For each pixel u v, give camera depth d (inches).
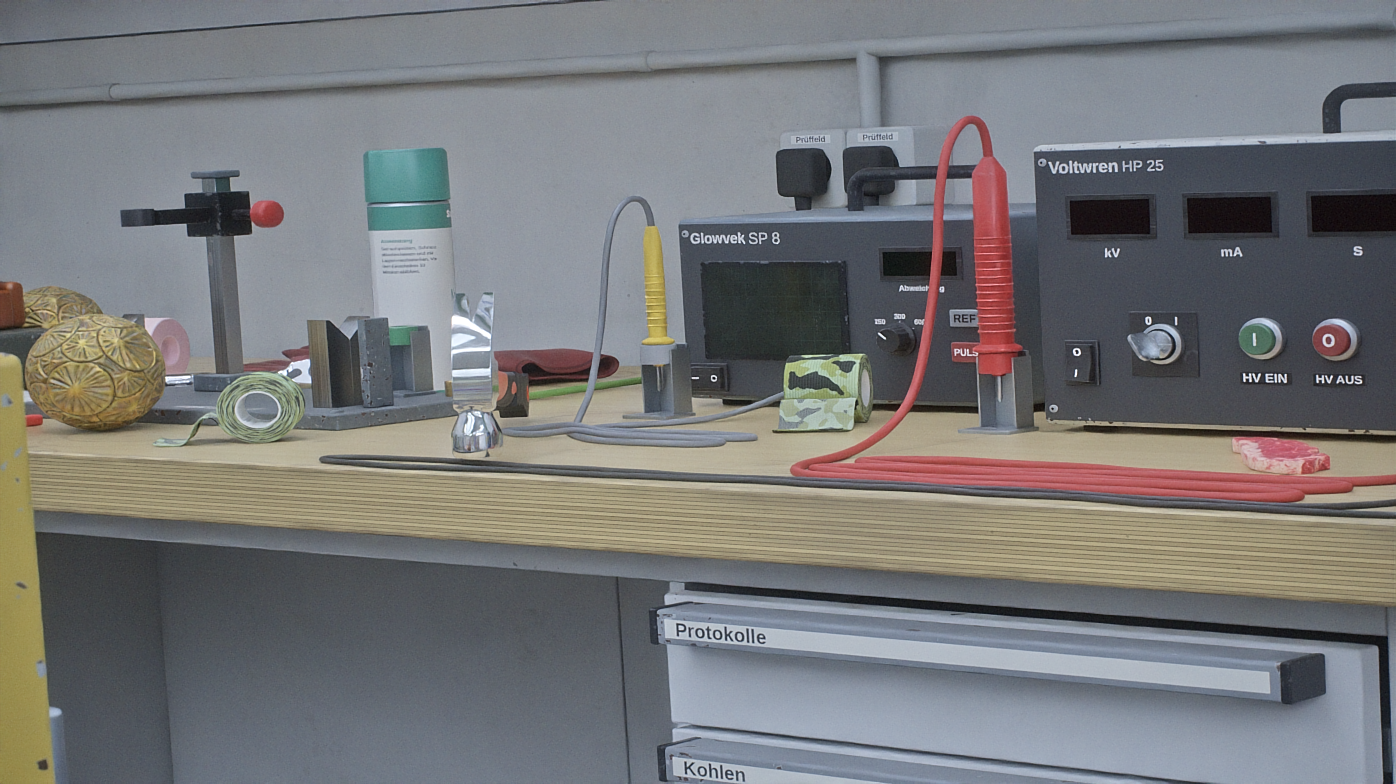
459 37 116.92
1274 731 65.97
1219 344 79.04
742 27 108.49
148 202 128.95
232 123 125.23
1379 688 65.11
